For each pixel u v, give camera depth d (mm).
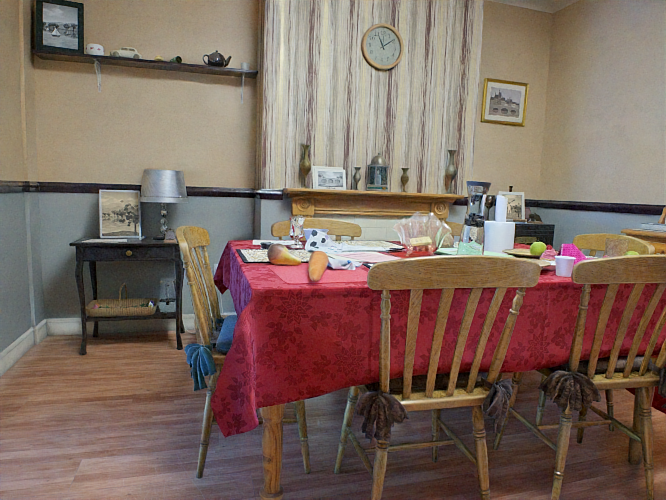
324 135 2872
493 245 1937
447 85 3061
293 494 1477
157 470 1569
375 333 1207
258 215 2958
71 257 2894
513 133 3686
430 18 2962
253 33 3020
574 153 3445
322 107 2844
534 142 3754
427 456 1724
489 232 1948
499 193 3499
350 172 2953
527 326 1346
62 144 2792
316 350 1172
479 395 1265
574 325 1398
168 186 2711
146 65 2789
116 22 2782
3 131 2328
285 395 1190
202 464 1532
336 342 1180
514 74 3616
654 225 2365
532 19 3595
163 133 2950
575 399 1359
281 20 2702
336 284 1192
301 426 1571
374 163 2872
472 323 1290
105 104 2830
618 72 3055
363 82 2895
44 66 2705
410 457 1714
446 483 1562
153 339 2926
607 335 1437
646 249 1820
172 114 2949
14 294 2477
